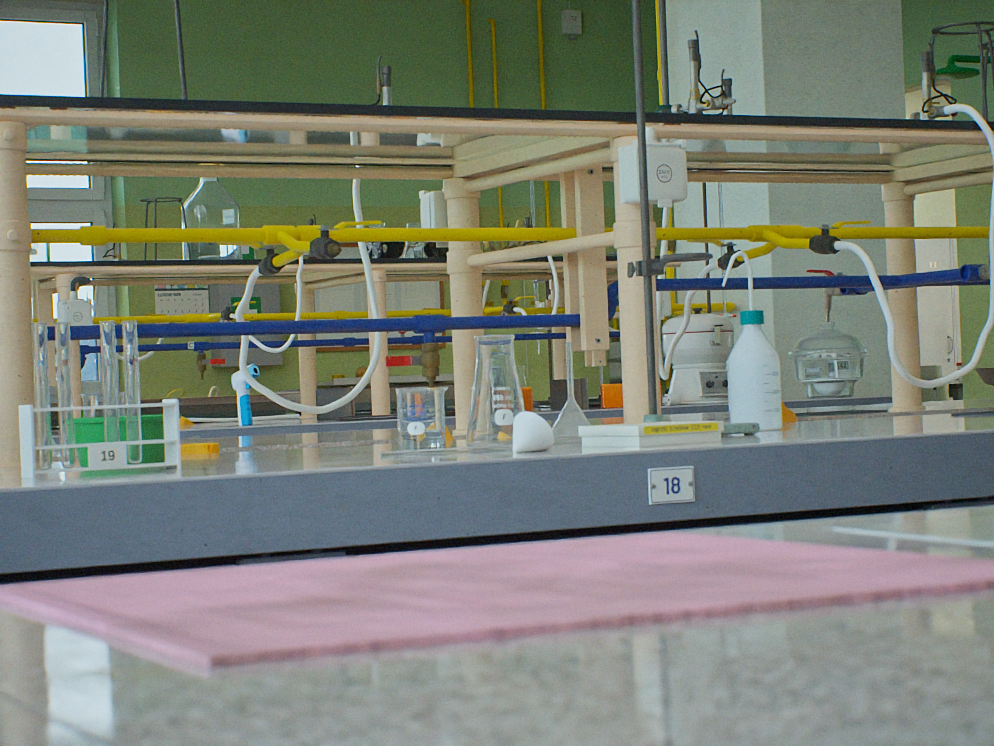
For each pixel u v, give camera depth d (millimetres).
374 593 777
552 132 3017
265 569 904
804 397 6724
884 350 7240
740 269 7193
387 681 566
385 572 864
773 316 7032
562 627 661
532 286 12178
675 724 476
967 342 10212
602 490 2303
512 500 2252
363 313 6536
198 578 873
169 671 606
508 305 6574
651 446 2451
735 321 7231
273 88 11465
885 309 3244
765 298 7065
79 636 706
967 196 10176
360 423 5511
